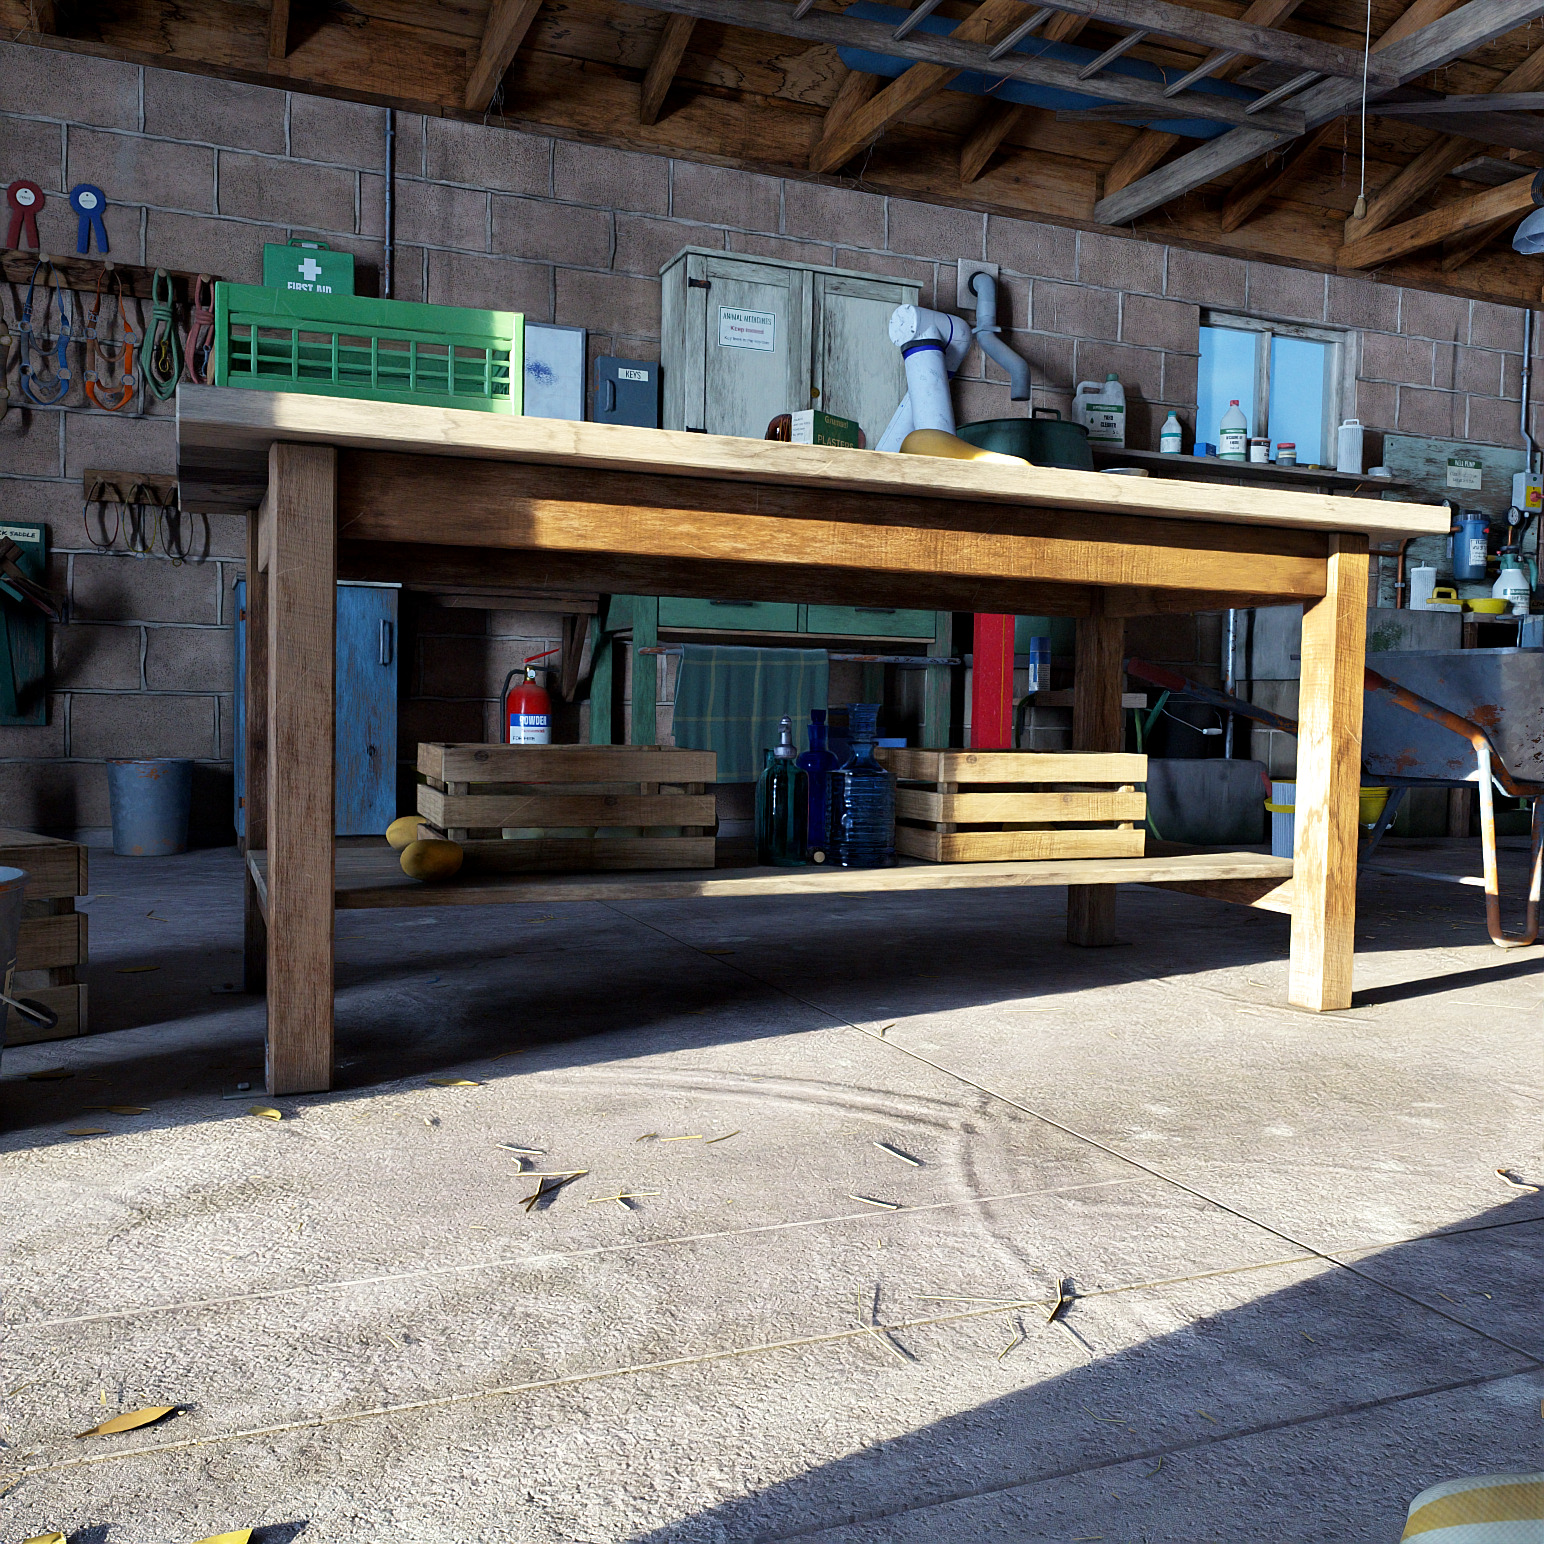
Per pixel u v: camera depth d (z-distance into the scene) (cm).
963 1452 86.8
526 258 458.8
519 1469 83.9
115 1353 97.6
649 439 167.5
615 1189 132.7
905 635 457.7
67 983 186.9
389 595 409.0
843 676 510.1
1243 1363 99.6
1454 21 397.1
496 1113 156.5
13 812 410.8
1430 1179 140.4
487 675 461.2
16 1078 166.7
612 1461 85.0
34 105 403.9
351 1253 116.1
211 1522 77.9
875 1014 211.4
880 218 506.8
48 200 406.5
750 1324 104.3
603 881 185.3
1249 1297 110.9
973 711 421.5
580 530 172.4
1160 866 217.8
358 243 439.3
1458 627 551.4
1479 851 502.4
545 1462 84.7
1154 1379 96.9
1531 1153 149.6
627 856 195.9
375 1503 80.0
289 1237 119.3
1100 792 225.8
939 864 214.2
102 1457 84.5
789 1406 92.1
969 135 524.4
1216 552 209.2
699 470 173.1
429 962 246.2
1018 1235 123.1
